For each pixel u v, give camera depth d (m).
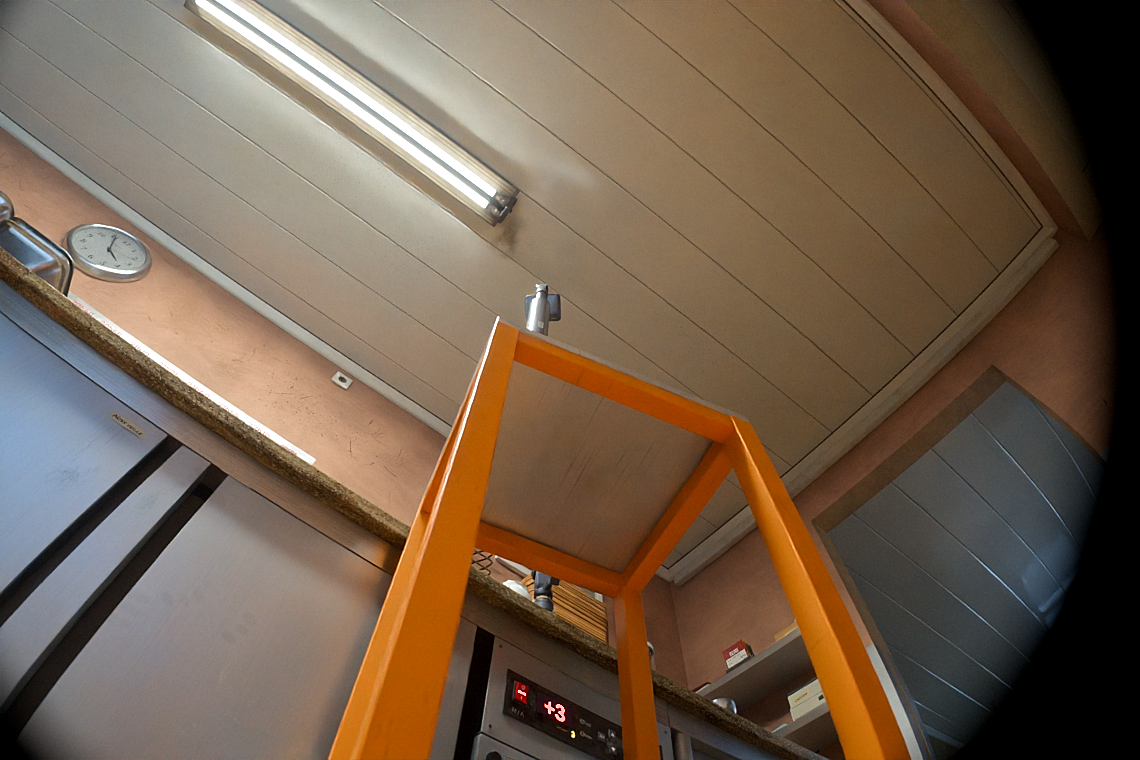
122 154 2.310
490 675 0.839
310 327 2.547
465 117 2.090
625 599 0.897
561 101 2.025
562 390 0.820
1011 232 1.973
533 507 0.917
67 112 2.256
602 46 1.930
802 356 2.310
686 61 1.916
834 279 2.161
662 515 0.892
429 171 2.140
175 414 0.857
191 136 2.243
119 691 0.525
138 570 0.688
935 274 2.091
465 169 2.083
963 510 2.524
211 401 0.887
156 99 2.193
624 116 2.019
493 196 2.109
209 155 2.268
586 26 1.909
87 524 0.667
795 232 2.107
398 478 2.235
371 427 2.372
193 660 0.601
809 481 2.414
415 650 0.312
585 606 1.735
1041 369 1.693
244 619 0.678
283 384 2.240
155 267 2.279
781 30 1.826
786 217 2.089
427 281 2.383
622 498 0.887
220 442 0.873
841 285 2.166
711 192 2.089
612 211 2.166
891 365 2.273
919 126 1.880
